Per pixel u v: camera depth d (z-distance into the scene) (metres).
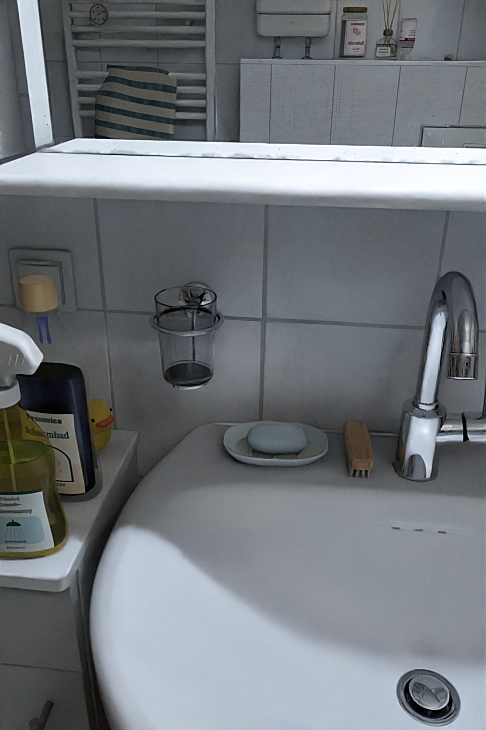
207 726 0.507
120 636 0.557
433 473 0.763
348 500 0.746
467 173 0.589
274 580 0.728
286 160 0.648
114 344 0.844
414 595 0.731
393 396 0.830
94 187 0.552
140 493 0.736
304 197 0.534
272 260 0.771
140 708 0.496
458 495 0.739
